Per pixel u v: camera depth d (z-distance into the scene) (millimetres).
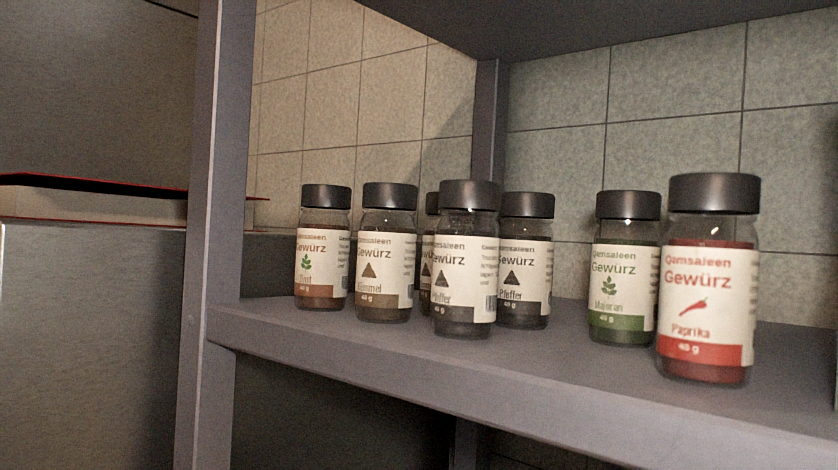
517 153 800
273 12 1188
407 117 936
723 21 608
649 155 683
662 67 677
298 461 628
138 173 1132
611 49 718
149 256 495
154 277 499
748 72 618
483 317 366
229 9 470
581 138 739
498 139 781
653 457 237
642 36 663
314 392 641
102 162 1081
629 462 243
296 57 1133
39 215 644
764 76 608
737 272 268
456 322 366
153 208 750
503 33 679
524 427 276
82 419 460
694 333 272
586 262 729
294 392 620
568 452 736
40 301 434
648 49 688
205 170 469
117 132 1099
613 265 373
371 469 716
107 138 1086
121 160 1107
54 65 1014
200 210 472
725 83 632
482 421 294
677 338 278
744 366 270
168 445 516
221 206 473
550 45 710
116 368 479
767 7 568
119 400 482
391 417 739
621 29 646
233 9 473
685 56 660
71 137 1040
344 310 478
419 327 409
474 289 363
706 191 273
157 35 1148
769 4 561
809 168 580
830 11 573
